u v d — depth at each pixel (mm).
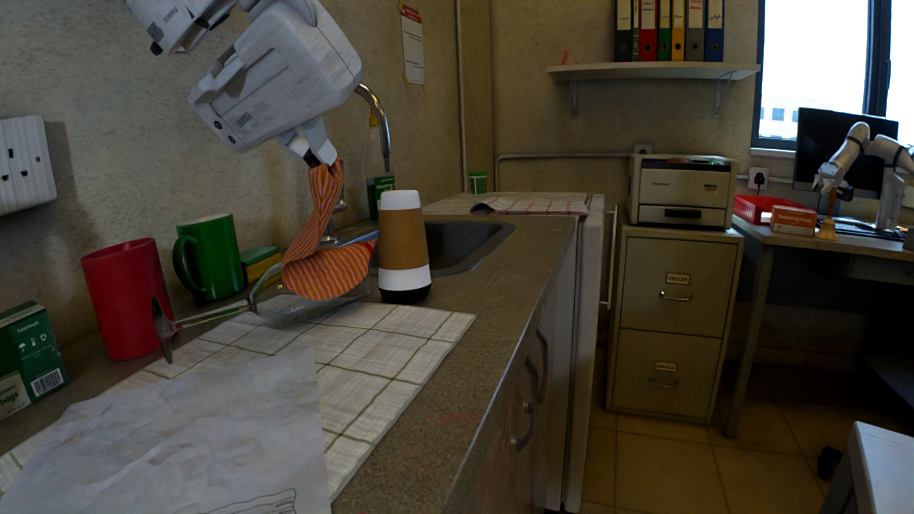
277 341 369
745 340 1357
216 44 567
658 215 1449
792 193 1647
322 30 238
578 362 1026
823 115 1330
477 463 243
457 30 1496
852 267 1114
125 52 430
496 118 2075
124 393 291
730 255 1334
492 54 1969
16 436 235
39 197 337
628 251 1473
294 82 259
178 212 548
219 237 481
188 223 503
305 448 229
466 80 1657
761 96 1657
